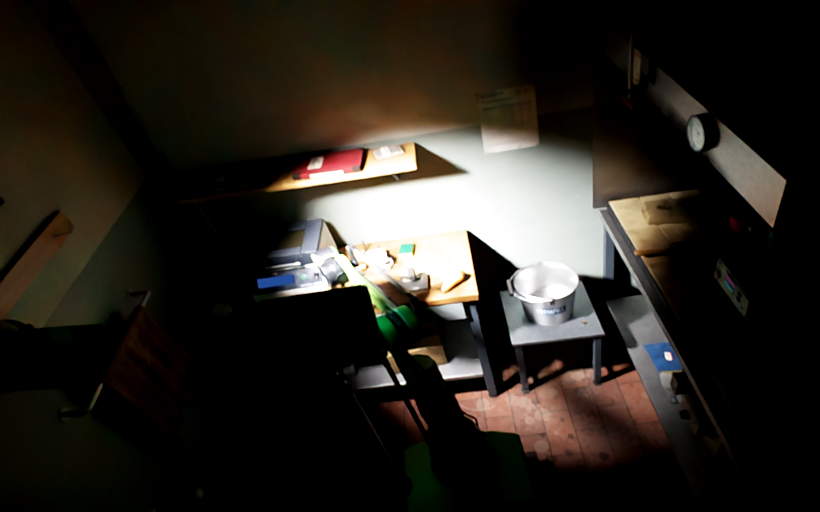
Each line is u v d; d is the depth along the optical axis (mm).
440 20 1895
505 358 2949
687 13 1377
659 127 2213
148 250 2205
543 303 2369
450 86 2065
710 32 1268
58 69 1892
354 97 2084
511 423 2634
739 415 1553
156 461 1978
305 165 2172
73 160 1882
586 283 2867
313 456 2675
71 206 1828
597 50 1981
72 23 1857
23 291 1537
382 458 1612
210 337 2535
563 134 2227
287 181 2134
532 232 2600
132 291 2044
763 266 1771
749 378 1612
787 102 995
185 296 2399
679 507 2194
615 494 2284
